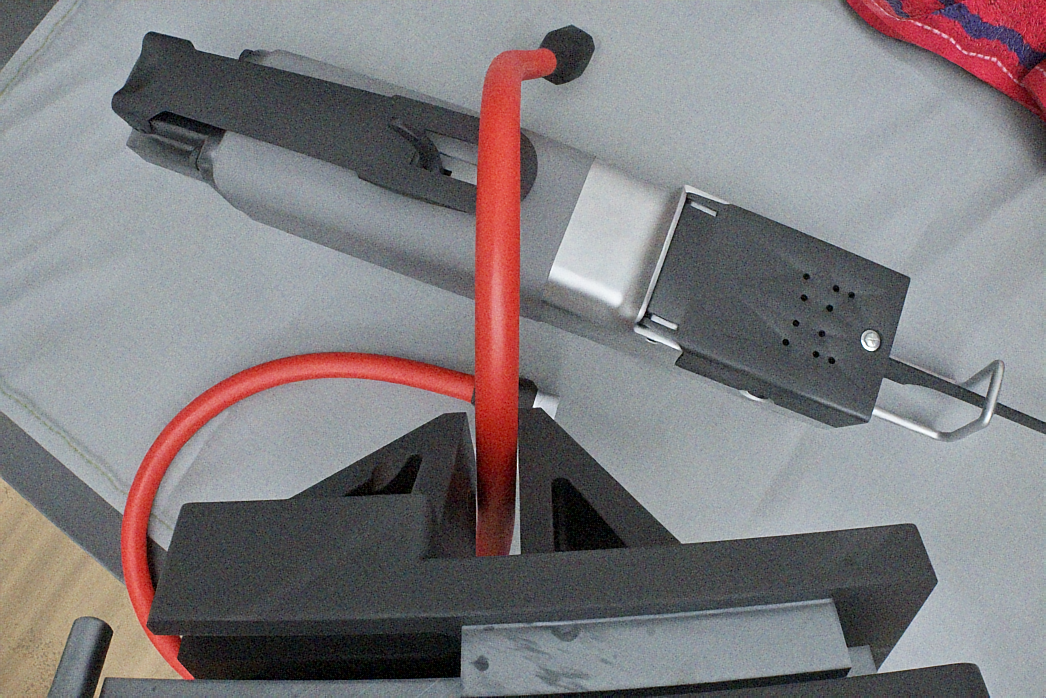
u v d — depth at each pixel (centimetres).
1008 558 20.5
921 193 21.8
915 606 8.2
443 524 9.9
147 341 21.2
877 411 20.4
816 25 22.5
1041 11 20.5
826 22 22.5
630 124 22.0
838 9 22.6
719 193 21.8
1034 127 22.1
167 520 20.6
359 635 8.8
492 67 14.1
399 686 8.1
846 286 17.5
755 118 22.1
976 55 20.9
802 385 17.2
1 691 31.3
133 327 21.3
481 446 12.6
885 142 22.0
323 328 21.3
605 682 7.5
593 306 17.7
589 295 17.6
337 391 21.0
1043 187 21.9
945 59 22.4
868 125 22.1
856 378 17.3
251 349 21.2
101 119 22.1
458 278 18.4
